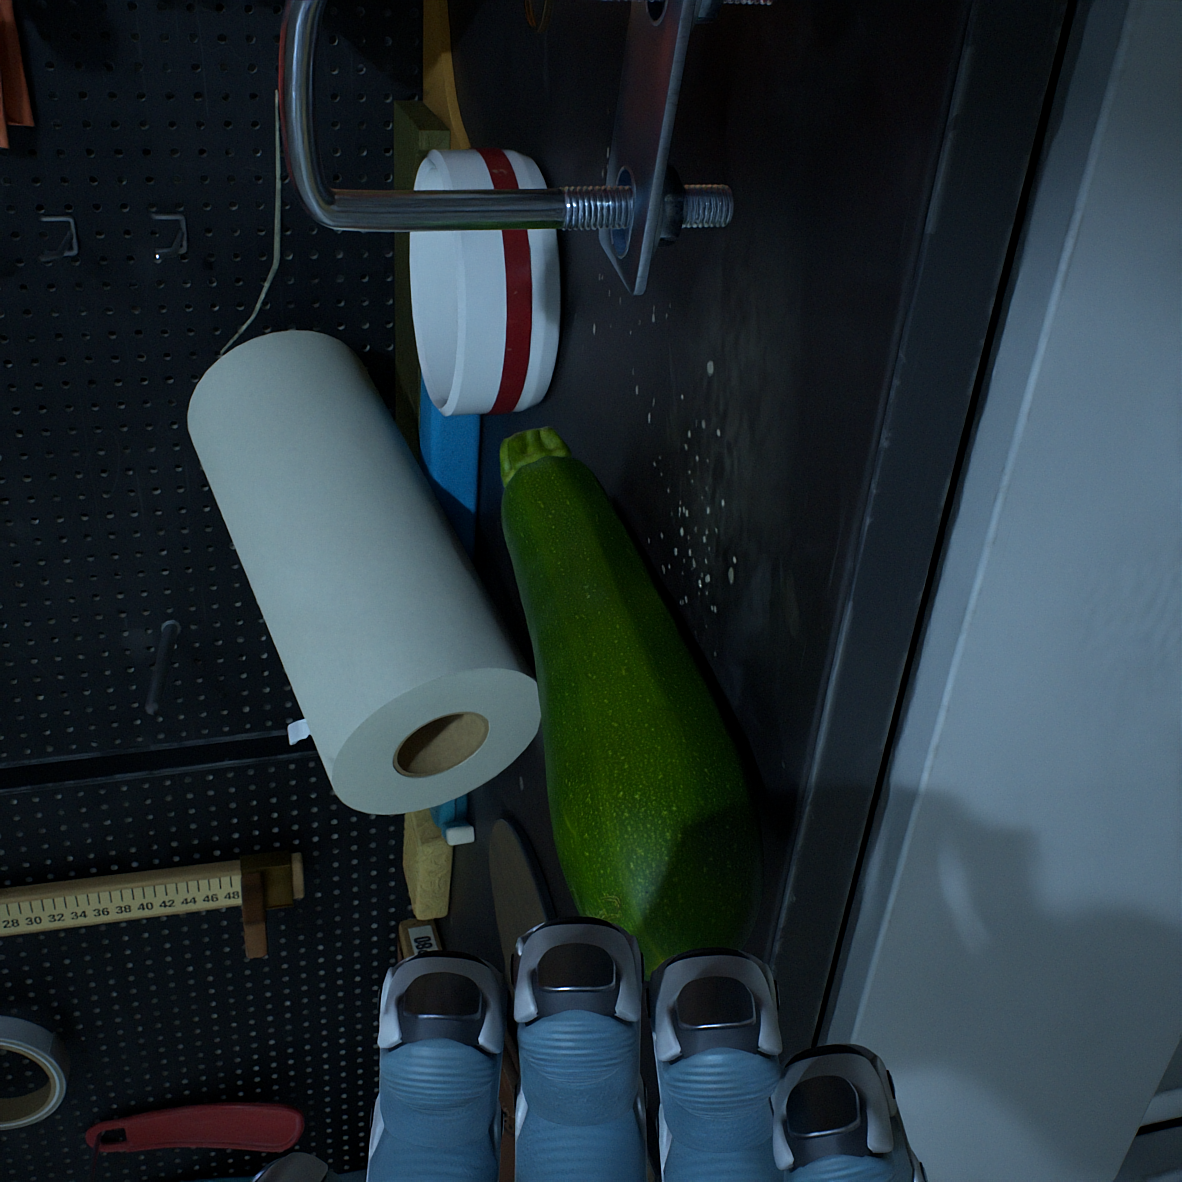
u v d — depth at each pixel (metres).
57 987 0.874
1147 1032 0.416
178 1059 0.941
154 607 0.745
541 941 0.156
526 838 0.585
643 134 0.295
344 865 0.887
